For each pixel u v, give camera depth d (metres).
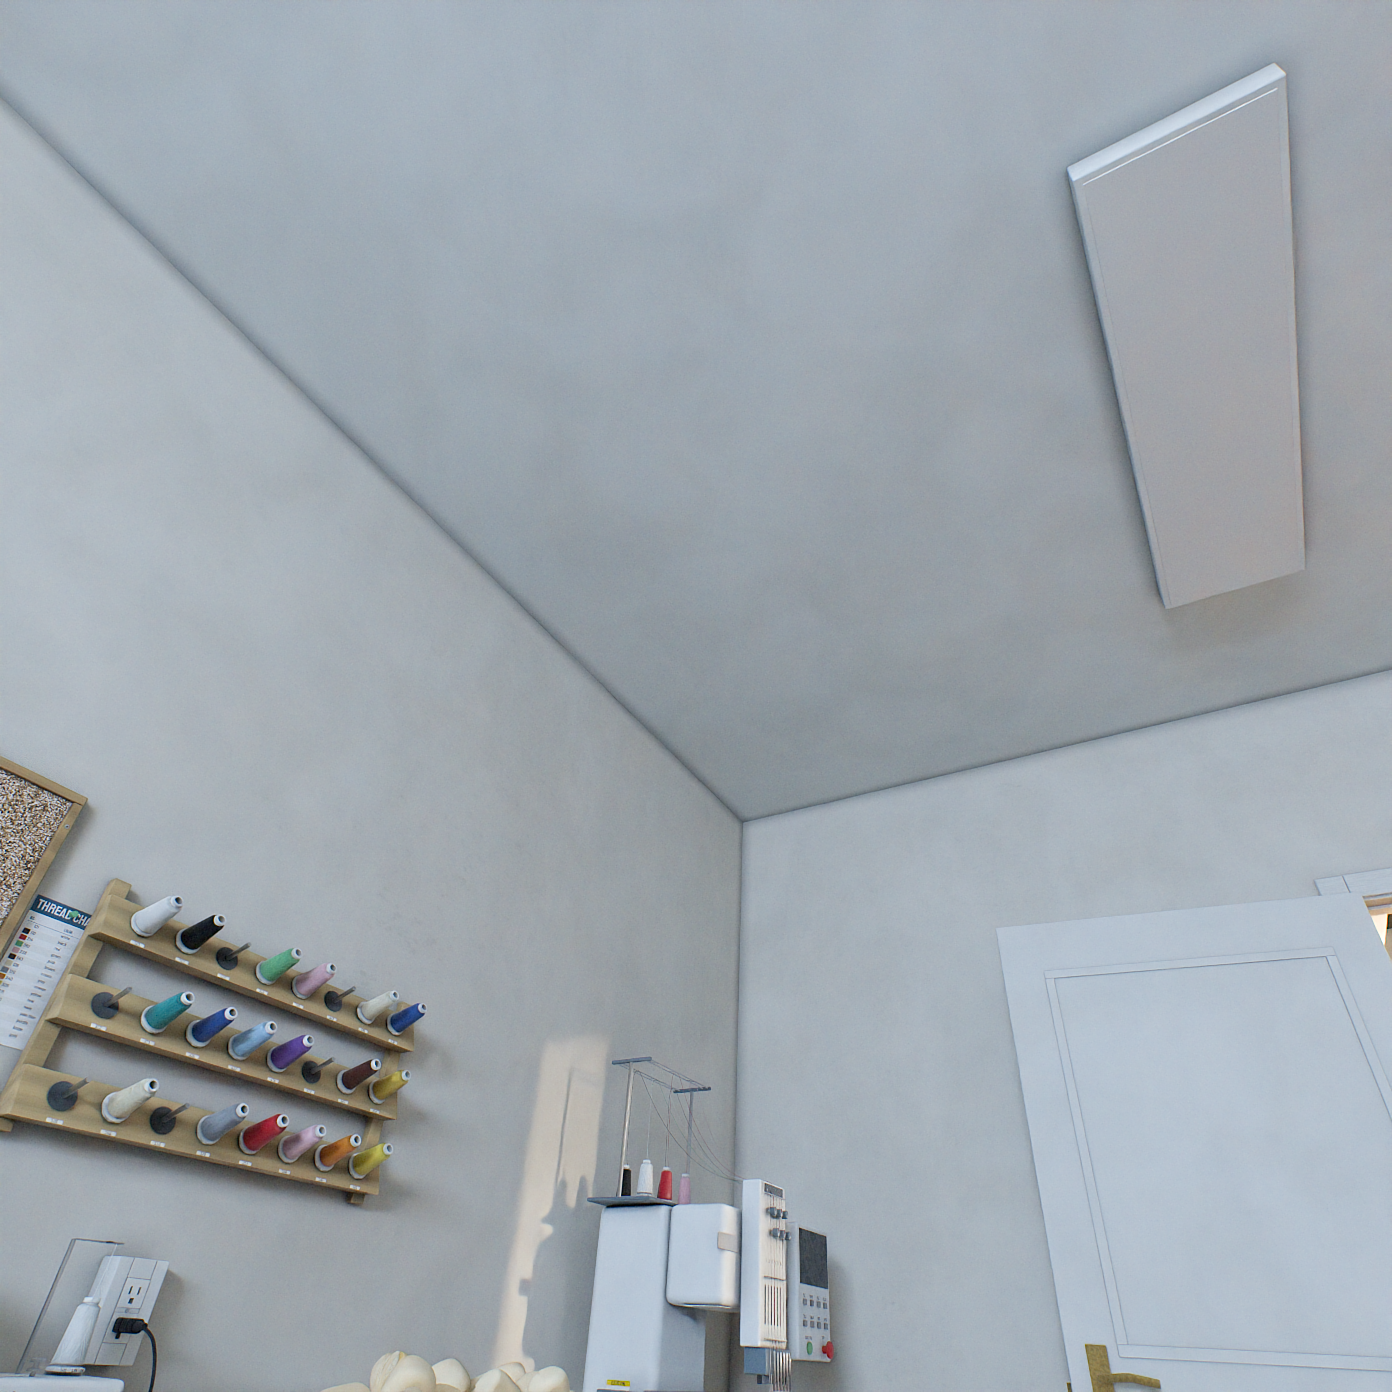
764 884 3.278
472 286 1.789
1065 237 1.654
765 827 3.427
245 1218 1.400
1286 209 1.545
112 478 1.545
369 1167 1.529
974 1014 2.628
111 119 1.576
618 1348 1.849
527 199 1.649
